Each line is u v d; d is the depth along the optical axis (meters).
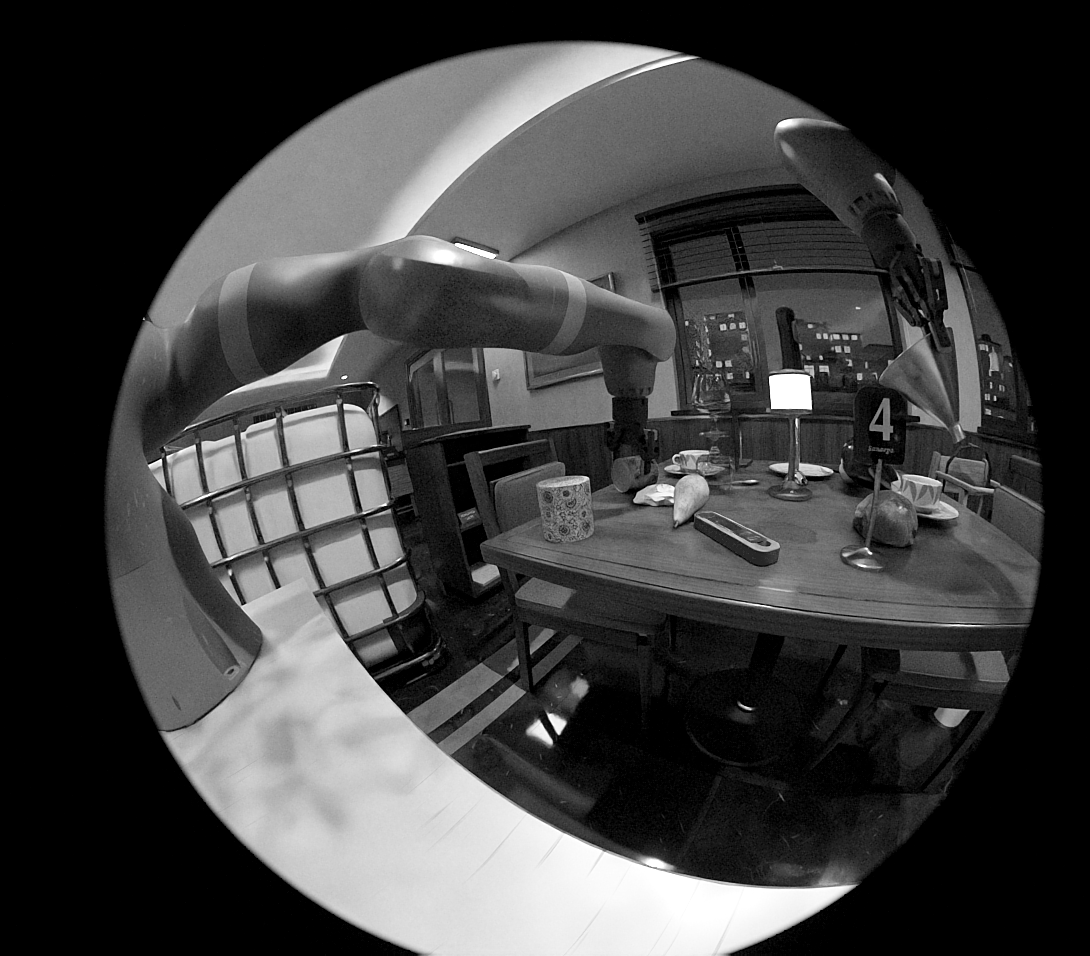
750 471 0.735
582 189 1.043
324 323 0.200
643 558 0.330
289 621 0.266
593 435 1.855
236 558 0.506
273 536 0.623
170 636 0.076
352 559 0.832
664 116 0.441
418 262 0.173
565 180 0.954
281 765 0.085
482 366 2.271
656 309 0.411
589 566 0.328
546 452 1.075
